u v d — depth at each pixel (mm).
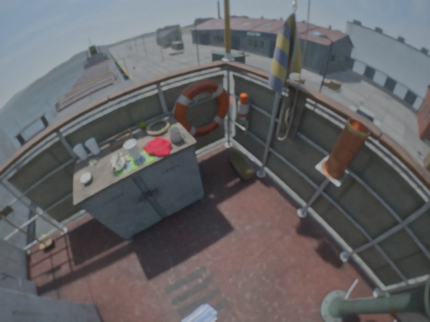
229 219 1534
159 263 1266
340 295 913
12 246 900
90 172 961
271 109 1303
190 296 1082
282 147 1422
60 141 952
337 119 811
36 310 357
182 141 1106
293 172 1435
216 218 1547
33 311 333
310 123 1039
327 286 1018
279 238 1372
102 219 1021
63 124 845
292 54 743
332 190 1106
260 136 1609
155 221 1427
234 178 1854
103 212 991
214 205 1642
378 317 651
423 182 398
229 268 1232
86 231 1435
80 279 1075
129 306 986
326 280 1056
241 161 1798
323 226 1295
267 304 1007
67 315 560
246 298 1057
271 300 1025
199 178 1397
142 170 978
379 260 816
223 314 980
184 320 924
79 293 975
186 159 1163
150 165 992
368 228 881
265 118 1415
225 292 1100
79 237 1379
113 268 1204
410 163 455
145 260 1279
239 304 1028
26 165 802
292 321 878
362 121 657
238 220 1522
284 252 1283
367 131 603
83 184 893
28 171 846
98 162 1022
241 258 1284
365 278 964
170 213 1484
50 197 1129
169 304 1032
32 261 1054
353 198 948
